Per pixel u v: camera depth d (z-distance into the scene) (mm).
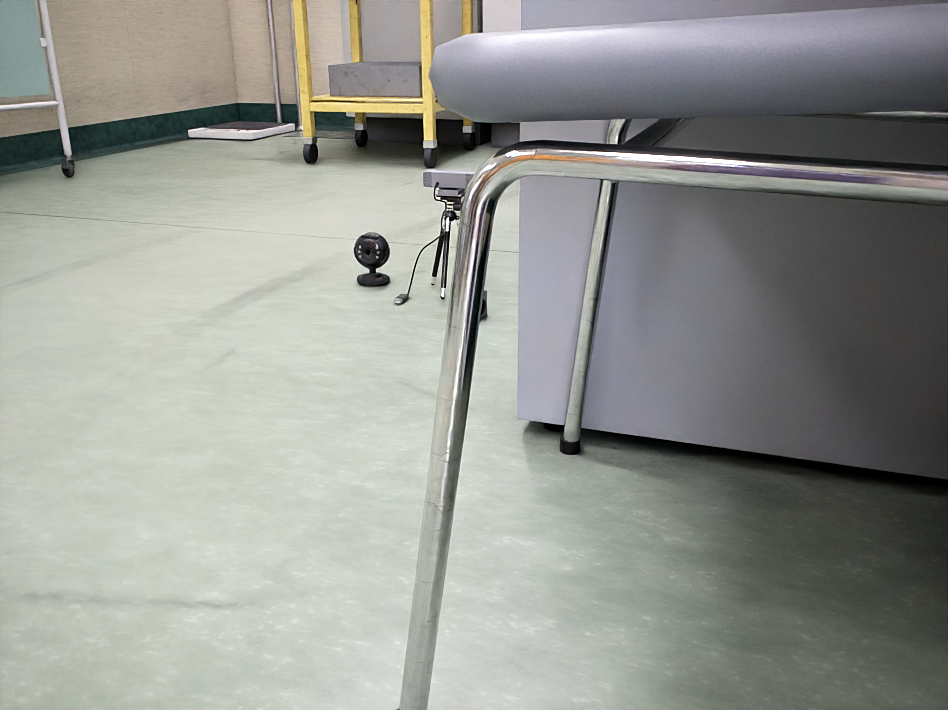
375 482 933
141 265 1784
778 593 747
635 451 995
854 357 875
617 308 942
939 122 733
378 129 3589
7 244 1967
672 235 895
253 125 3874
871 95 386
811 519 857
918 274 829
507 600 741
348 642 693
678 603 735
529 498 899
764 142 835
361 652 682
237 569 787
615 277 931
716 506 881
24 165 3063
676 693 637
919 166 403
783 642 688
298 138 3728
